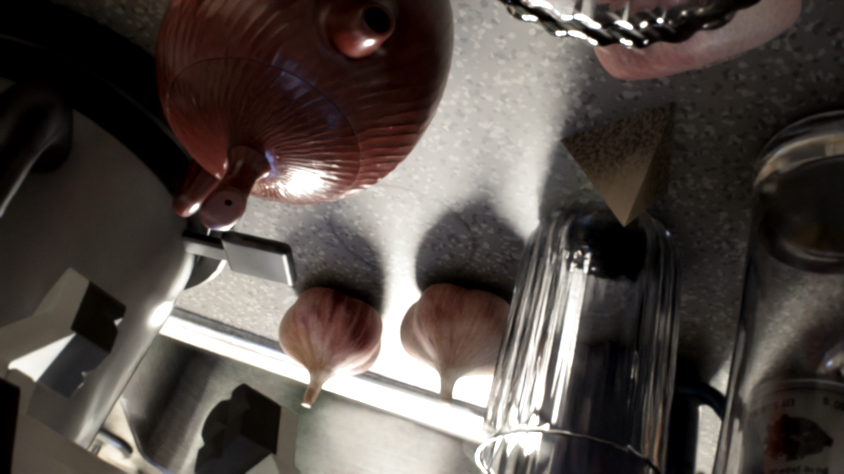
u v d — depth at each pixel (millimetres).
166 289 339
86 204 295
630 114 280
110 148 305
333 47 198
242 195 206
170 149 328
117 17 302
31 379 135
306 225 382
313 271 413
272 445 175
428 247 372
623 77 214
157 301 334
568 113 287
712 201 303
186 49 205
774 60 245
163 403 773
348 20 187
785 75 248
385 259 388
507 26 263
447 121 306
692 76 259
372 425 851
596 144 288
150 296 327
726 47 191
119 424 699
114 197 304
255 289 443
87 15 304
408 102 217
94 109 304
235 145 212
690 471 366
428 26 219
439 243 368
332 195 232
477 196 336
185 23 206
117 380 321
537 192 324
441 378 374
